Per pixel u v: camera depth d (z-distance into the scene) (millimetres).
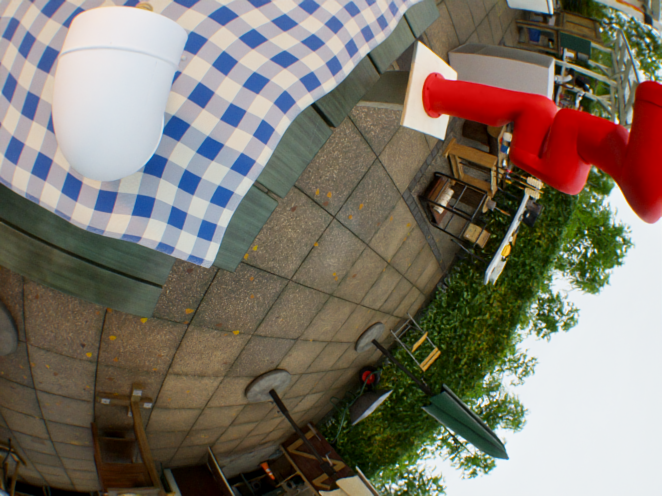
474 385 2889
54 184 131
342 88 313
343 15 236
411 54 1170
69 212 160
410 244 2382
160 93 110
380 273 2271
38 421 483
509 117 344
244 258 1241
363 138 1327
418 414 3200
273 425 2767
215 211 296
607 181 15788
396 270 2480
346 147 1287
